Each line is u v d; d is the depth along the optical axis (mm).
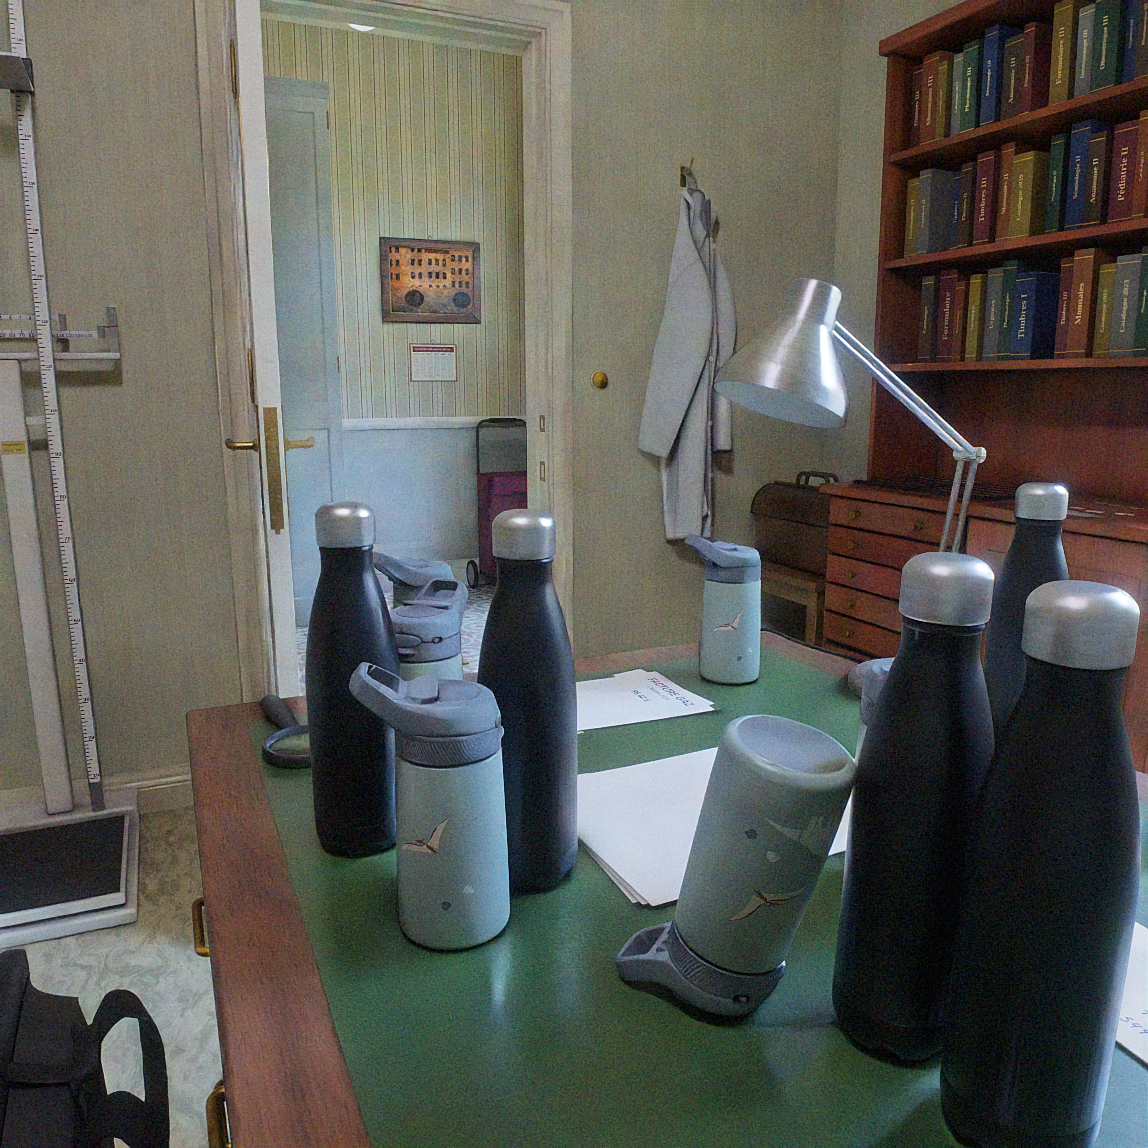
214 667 2437
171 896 2007
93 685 2315
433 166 4795
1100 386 2173
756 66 2791
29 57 2010
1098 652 347
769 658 1172
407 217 4788
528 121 2628
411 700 535
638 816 728
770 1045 473
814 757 458
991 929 376
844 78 2916
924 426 2623
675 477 2904
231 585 2417
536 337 2697
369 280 4766
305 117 3932
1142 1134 407
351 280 4727
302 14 2348
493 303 5071
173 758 2433
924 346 2401
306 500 4235
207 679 2434
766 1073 453
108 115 2098
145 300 2206
